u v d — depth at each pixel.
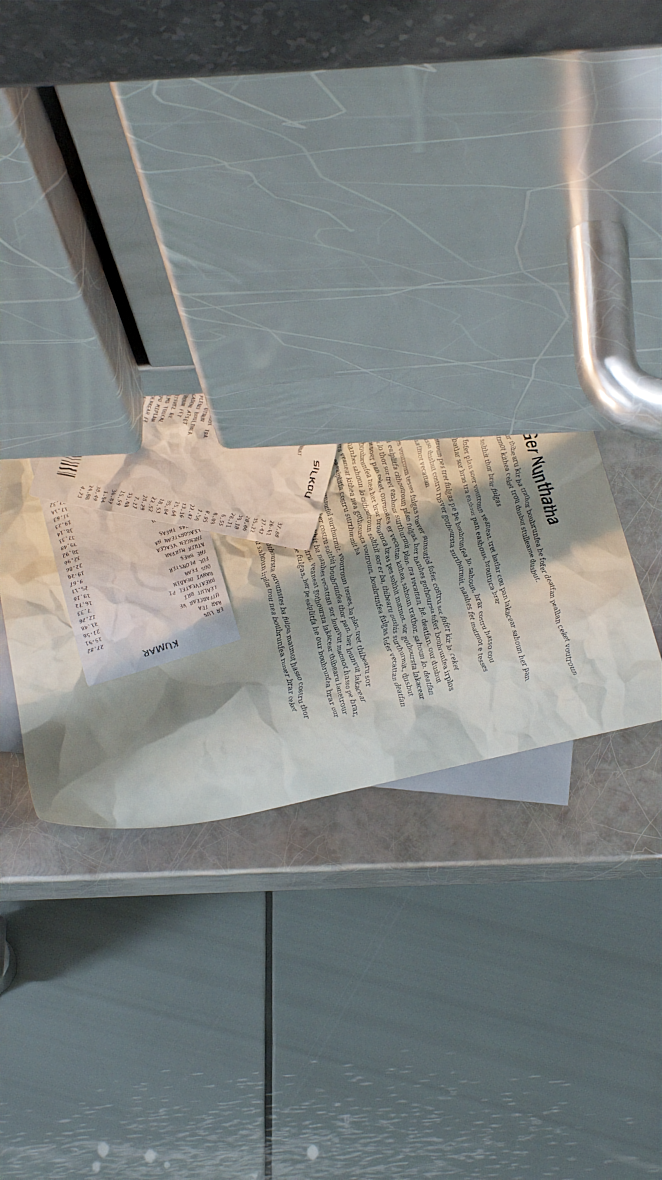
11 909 1.151
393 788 0.917
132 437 0.478
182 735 0.933
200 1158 1.089
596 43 0.328
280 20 0.321
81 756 0.932
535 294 0.420
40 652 0.955
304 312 0.425
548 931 1.123
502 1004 1.109
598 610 0.943
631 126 0.368
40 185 0.384
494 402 0.463
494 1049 1.100
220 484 0.982
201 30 0.323
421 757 0.920
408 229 0.397
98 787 0.922
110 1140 1.096
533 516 0.964
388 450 0.984
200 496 0.980
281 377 0.451
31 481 0.991
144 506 0.980
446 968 1.119
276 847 0.910
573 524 0.961
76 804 0.912
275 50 0.328
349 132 0.368
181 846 0.913
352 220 0.394
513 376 0.452
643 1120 1.080
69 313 0.424
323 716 0.932
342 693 0.936
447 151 0.374
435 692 0.932
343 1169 1.081
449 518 0.967
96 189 0.414
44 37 0.324
